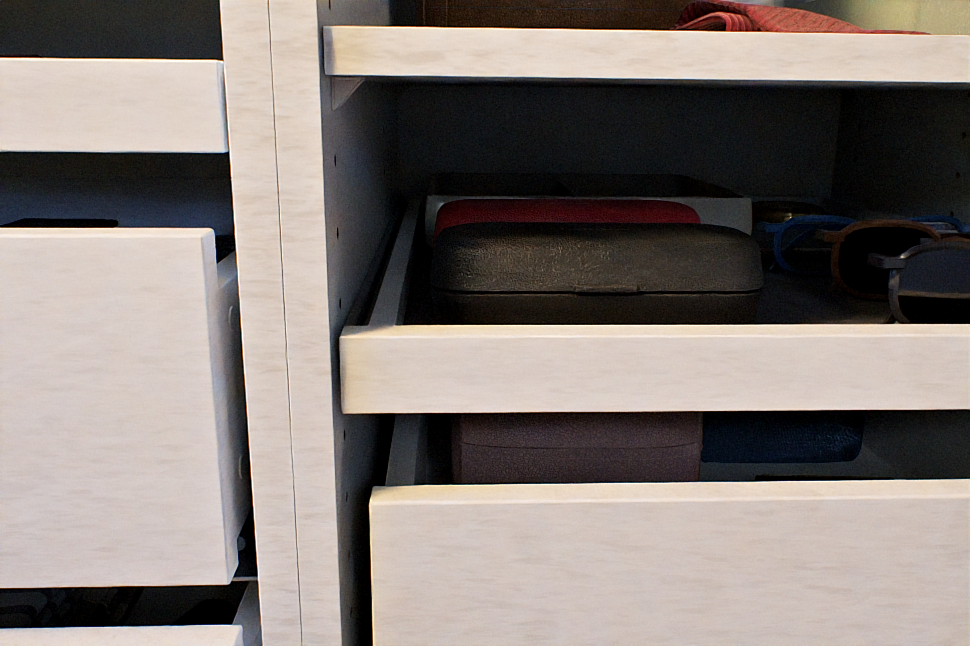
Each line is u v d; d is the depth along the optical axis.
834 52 0.335
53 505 0.370
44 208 0.851
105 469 0.366
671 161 0.901
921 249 0.411
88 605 0.593
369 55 0.327
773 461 0.732
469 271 0.392
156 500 0.371
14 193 0.846
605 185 0.821
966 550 0.396
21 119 0.327
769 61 0.334
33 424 0.360
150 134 0.331
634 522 0.385
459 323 0.401
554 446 0.614
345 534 0.404
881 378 0.372
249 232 0.339
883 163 0.807
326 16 0.343
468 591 0.390
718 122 0.893
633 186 0.822
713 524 0.387
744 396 0.371
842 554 0.394
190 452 0.366
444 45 0.327
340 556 0.385
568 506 0.381
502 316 0.398
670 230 0.420
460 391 0.364
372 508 0.377
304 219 0.338
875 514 0.389
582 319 0.400
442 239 0.405
